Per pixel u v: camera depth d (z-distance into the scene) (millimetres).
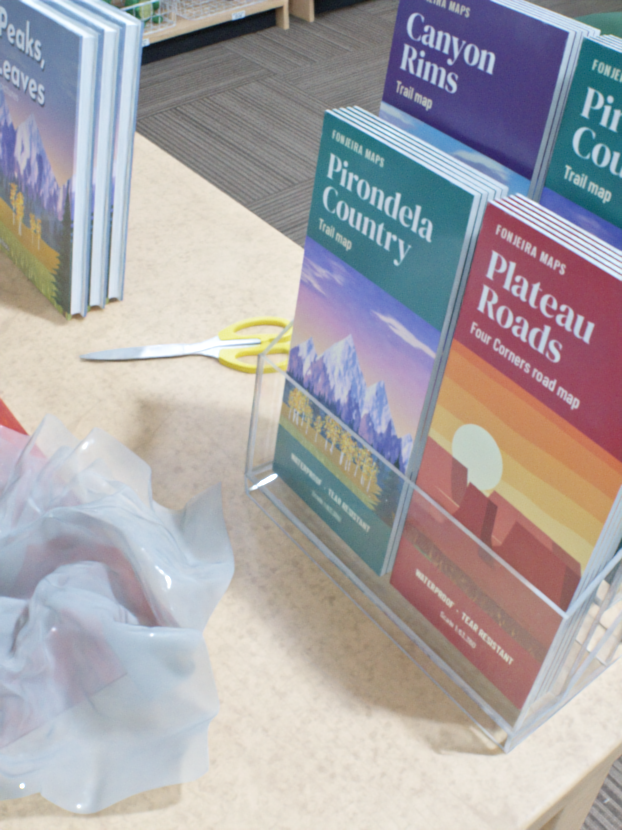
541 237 387
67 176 675
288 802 459
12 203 768
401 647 523
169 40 3084
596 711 493
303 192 2446
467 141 451
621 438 381
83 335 732
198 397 679
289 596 553
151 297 766
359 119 465
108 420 662
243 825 450
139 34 638
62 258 715
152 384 689
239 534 587
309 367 540
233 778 469
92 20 645
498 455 441
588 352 383
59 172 684
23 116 711
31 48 673
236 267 796
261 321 735
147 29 3024
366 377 501
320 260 505
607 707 495
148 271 793
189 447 642
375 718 494
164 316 748
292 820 452
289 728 490
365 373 501
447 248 429
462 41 436
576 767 470
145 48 3044
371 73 3001
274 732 488
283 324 731
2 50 714
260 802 459
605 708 494
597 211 406
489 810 454
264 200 2419
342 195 477
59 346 722
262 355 546
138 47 643
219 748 481
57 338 729
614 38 393
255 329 735
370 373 498
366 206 465
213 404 673
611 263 373
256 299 763
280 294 767
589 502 404
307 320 529
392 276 464
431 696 503
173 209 865
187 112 2804
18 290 777
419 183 432
